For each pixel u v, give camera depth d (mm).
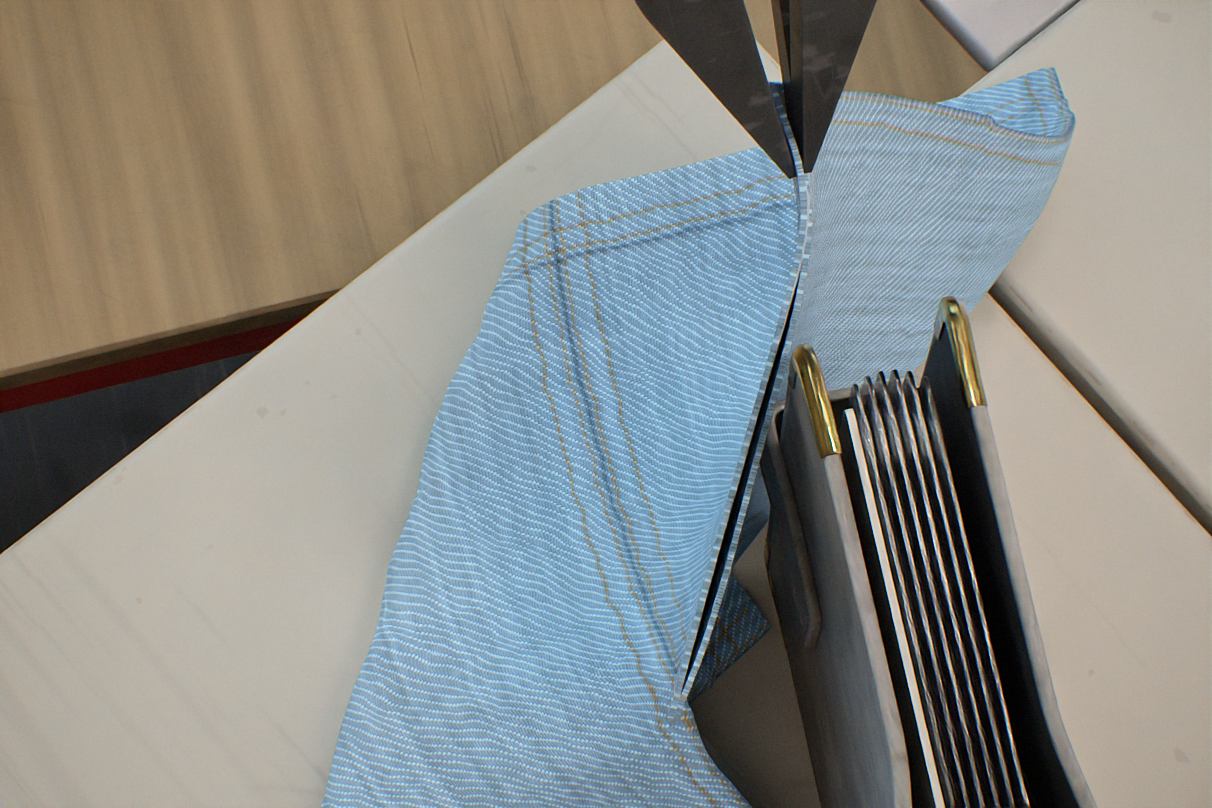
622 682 767
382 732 787
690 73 849
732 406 813
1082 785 609
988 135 741
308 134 989
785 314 646
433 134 988
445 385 830
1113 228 834
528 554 798
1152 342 827
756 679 809
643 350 823
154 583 820
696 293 829
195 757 809
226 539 822
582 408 816
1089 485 818
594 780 769
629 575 789
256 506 824
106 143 991
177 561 821
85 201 987
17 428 1526
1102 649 807
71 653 816
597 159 844
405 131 989
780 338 655
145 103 994
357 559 820
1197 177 837
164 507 825
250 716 811
